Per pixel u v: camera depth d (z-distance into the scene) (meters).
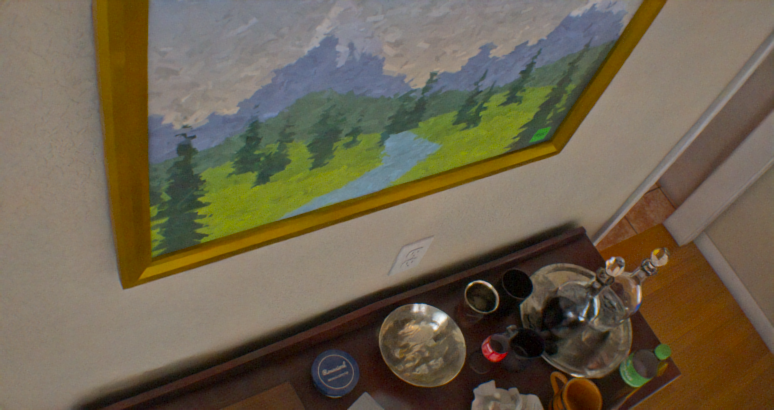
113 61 0.518
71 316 0.868
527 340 1.443
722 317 2.819
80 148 0.621
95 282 0.829
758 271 2.772
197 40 0.566
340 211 0.951
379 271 1.297
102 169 0.663
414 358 1.368
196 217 0.796
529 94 0.958
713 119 2.852
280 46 0.626
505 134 1.030
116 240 0.732
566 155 1.281
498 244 1.535
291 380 1.294
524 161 1.122
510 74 0.883
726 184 2.693
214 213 0.809
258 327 1.233
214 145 0.700
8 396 0.967
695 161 2.996
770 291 2.737
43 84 0.534
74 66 0.537
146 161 0.654
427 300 1.475
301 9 0.599
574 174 1.398
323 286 1.221
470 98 0.885
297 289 1.173
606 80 1.017
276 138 0.746
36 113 0.555
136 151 0.629
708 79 1.341
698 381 2.585
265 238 0.901
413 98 0.817
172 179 0.711
